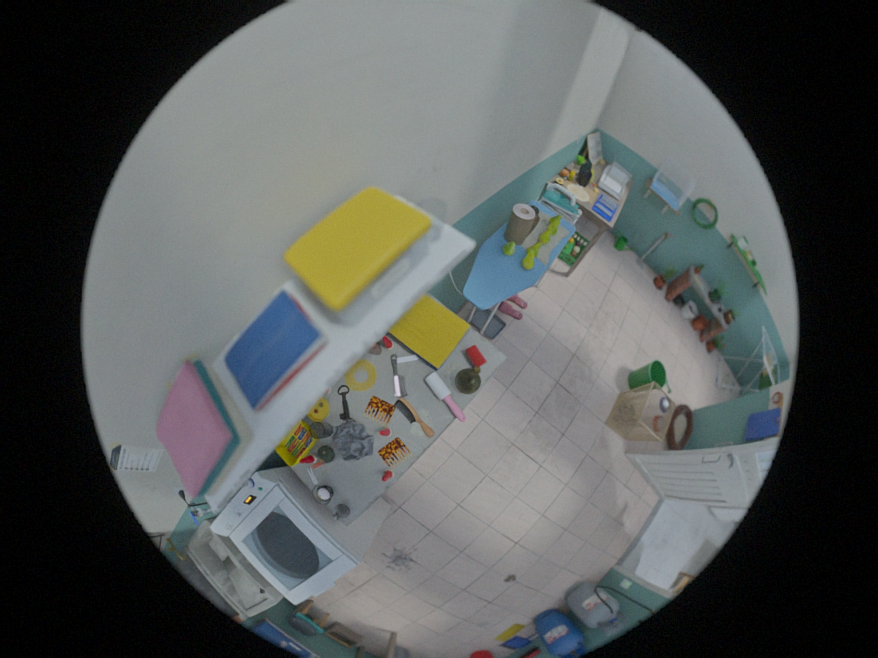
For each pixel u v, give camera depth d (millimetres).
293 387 419
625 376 1858
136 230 141
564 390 1819
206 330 370
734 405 1098
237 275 378
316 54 184
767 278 888
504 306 2012
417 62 312
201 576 470
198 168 187
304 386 421
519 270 1192
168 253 218
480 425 1722
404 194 630
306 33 137
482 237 1359
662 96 849
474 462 1620
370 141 416
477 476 1581
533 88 615
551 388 1826
